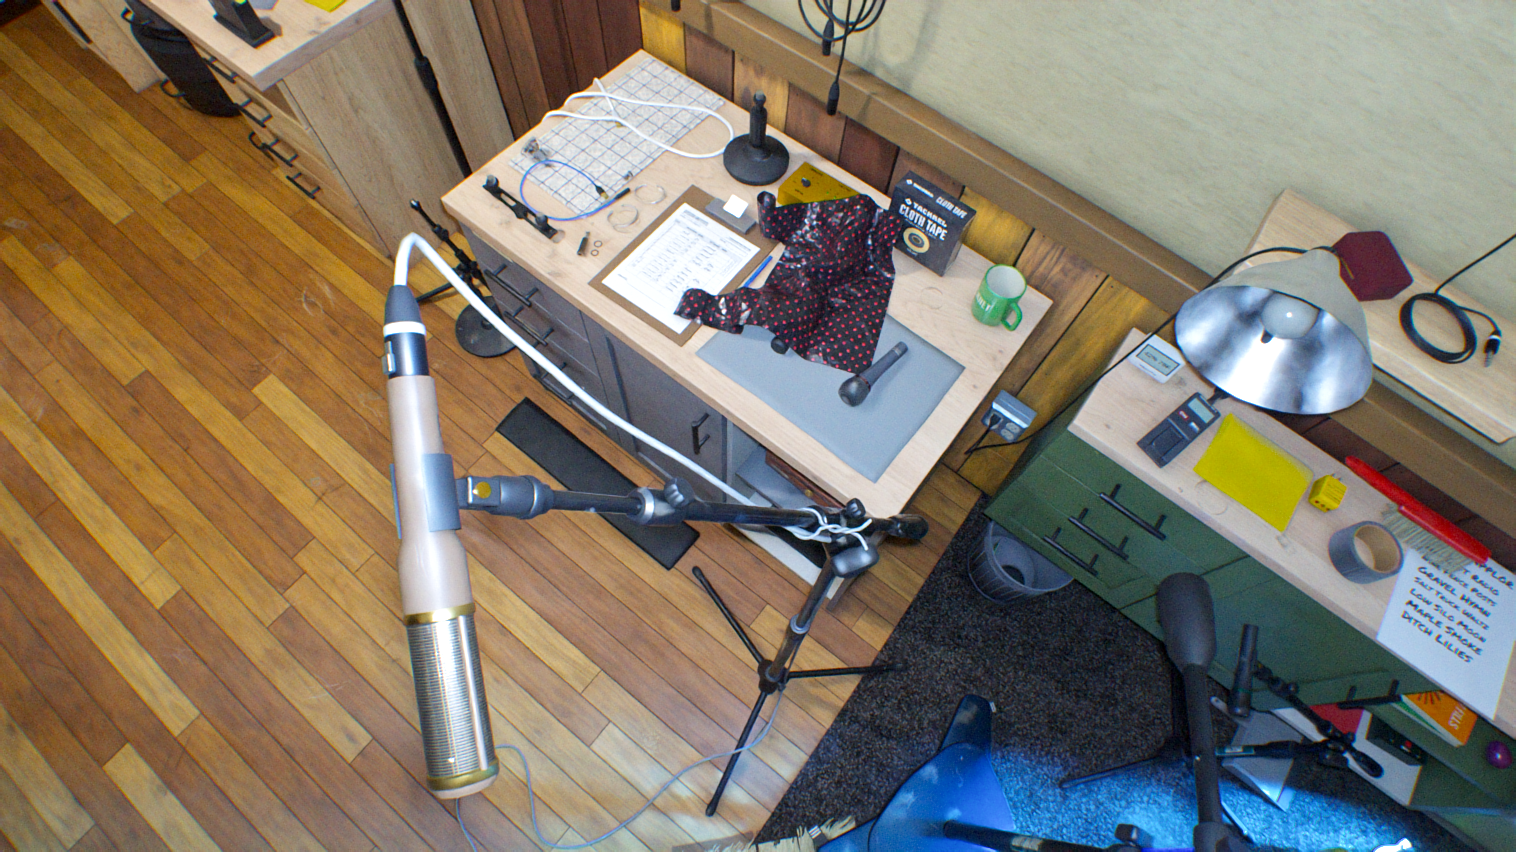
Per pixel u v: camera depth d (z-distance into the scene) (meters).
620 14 1.617
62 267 2.296
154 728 1.761
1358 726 1.532
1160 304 1.225
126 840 1.655
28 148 2.493
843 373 1.325
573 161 1.487
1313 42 0.847
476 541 2.022
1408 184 0.891
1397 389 1.101
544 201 1.444
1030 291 1.433
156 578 1.913
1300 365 0.862
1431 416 1.093
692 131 1.548
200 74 2.415
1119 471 1.285
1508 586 1.177
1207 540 1.265
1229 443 1.244
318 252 2.381
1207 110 0.988
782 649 1.375
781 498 1.646
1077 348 1.496
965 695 1.814
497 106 2.259
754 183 1.482
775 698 1.907
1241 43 0.899
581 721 1.850
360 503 2.042
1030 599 2.058
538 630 1.935
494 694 1.861
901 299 1.402
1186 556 1.341
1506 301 0.911
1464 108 0.796
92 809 1.675
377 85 1.875
